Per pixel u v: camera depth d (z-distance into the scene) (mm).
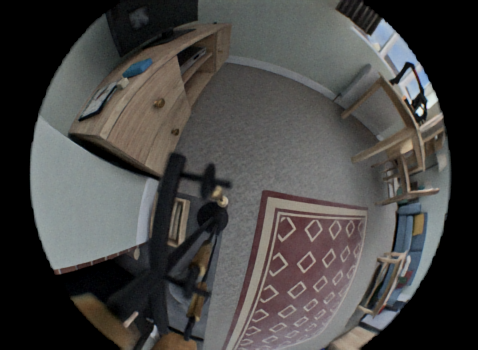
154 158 388
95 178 170
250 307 428
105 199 213
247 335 324
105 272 172
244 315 402
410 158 687
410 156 649
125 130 210
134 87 179
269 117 767
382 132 913
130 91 173
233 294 455
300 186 665
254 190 625
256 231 567
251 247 546
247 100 786
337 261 555
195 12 252
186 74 459
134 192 370
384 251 619
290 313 416
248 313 410
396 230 754
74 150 84
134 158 276
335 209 654
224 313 400
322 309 415
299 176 681
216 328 339
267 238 562
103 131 138
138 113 238
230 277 487
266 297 459
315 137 787
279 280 499
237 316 395
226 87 803
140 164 333
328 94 981
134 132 248
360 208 693
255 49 752
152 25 137
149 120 299
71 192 80
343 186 719
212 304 416
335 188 702
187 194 559
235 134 695
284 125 767
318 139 788
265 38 613
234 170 638
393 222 769
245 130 711
